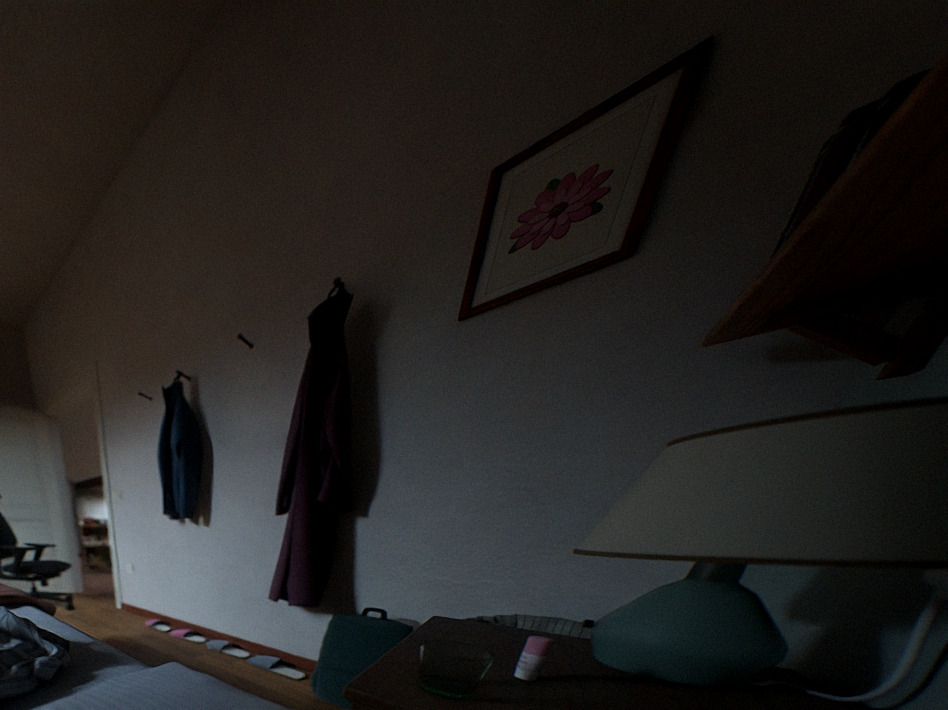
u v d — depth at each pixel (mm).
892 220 309
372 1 748
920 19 413
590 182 603
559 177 626
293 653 1397
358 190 852
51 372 2330
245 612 1542
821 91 460
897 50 425
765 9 472
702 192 537
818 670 377
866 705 317
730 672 323
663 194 561
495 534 829
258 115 974
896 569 336
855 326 408
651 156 556
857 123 359
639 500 340
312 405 946
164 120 1199
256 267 1093
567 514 733
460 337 784
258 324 1138
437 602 961
